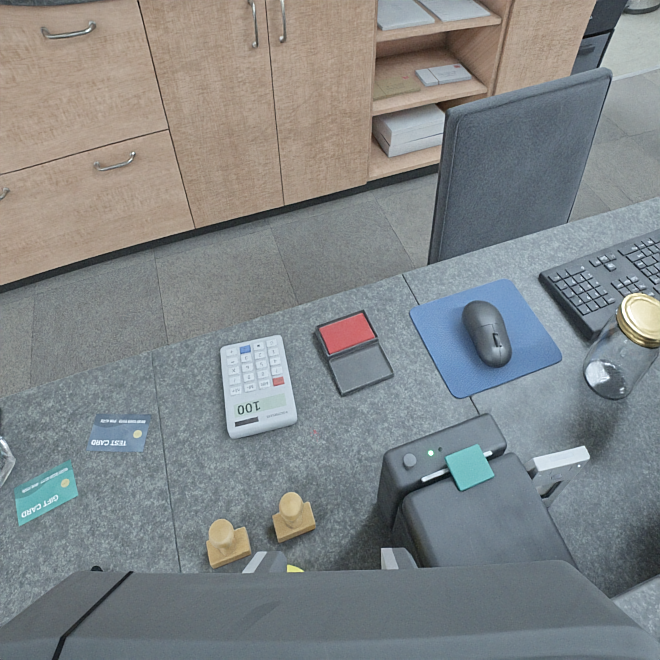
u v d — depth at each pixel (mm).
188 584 78
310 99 1704
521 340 757
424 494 485
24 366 1654
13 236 1647
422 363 738
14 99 1360
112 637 61
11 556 582
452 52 2140
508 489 487
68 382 727
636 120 2508
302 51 1574
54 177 1562
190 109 1578
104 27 1316
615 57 2923
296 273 1886
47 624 65
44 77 1348
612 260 836
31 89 1357
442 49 2168
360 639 60
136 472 646
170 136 1619
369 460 651
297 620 66
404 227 2027
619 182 2198
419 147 2157
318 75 1652
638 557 572
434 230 1035
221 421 687
